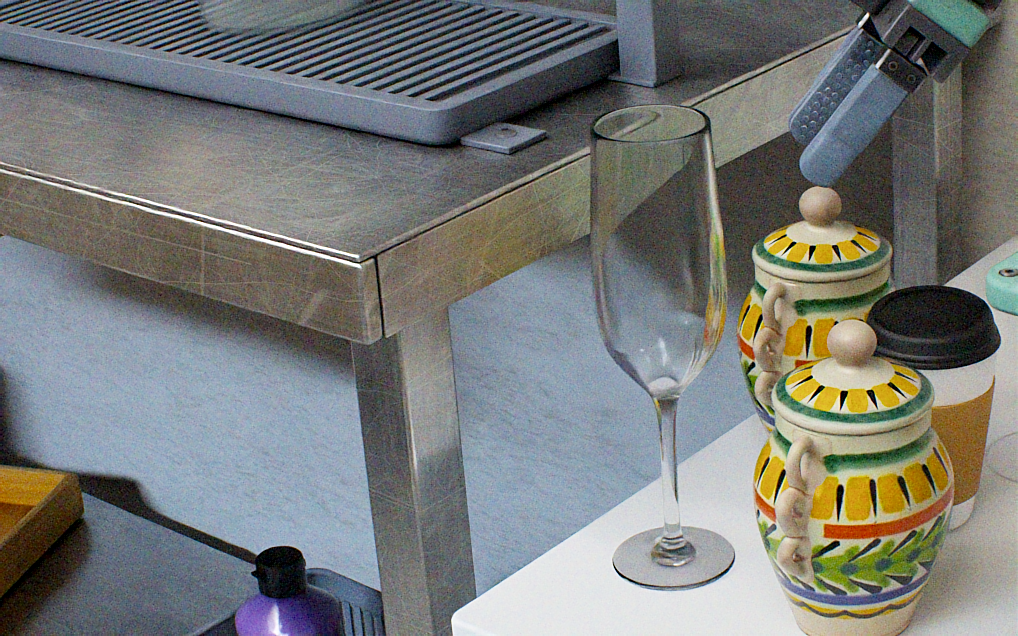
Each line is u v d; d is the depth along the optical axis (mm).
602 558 995
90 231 1071
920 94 1347
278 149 1085
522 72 1101
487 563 1933
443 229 979
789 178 1547
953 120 1364
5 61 1292
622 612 949
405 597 1058
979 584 944
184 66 1171
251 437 2105
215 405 2127
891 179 1487
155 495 2263
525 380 1812
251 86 1139
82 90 1216
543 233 1036
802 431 867
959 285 1260
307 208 1000
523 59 1130
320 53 1176
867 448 858
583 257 1715
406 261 964
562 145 1056
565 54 1126
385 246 951
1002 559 963
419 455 1018
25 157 1109
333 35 1202
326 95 1101
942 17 873
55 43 1246
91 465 2329
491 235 1006
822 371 880
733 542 999
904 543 868
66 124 1157
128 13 1293
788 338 1014
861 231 1028
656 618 942
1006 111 1403
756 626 929
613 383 1743
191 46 1207
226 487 2167
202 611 2025
